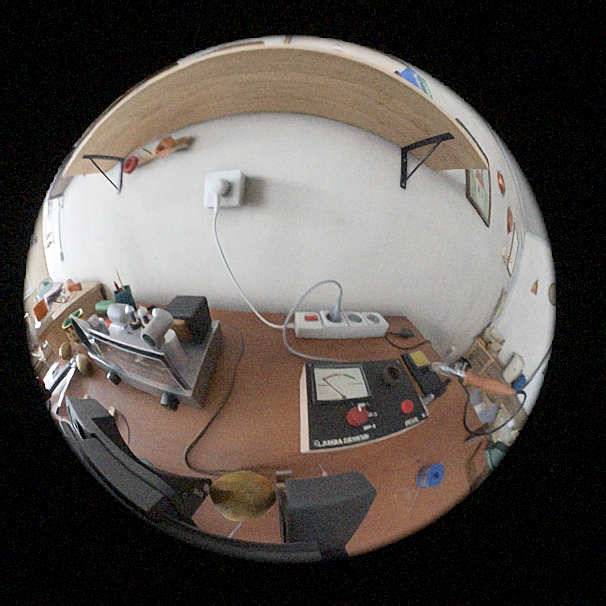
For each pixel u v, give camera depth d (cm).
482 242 27.9
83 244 18.6
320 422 12.2
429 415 13.6
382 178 23.6
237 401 18.2
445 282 38.9
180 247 30.1
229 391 19.0
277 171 23.7
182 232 28.3
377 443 12.3
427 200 24.8
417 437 10.9
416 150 15.2
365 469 9.0
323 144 20.1
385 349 29.9
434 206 25.3
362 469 9.2
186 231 28.3
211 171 21.9
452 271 36.4
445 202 23.7
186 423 12.9
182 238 29.0
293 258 33.9
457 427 8.4
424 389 18.3
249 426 15.1
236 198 23.1
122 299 24.9
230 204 23.6
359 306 41.8
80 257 20.5
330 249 33.1
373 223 29.7
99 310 22.7
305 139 19.5
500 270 34.9
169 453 7.8
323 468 10.2
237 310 40.4
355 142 19.2
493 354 44.5
